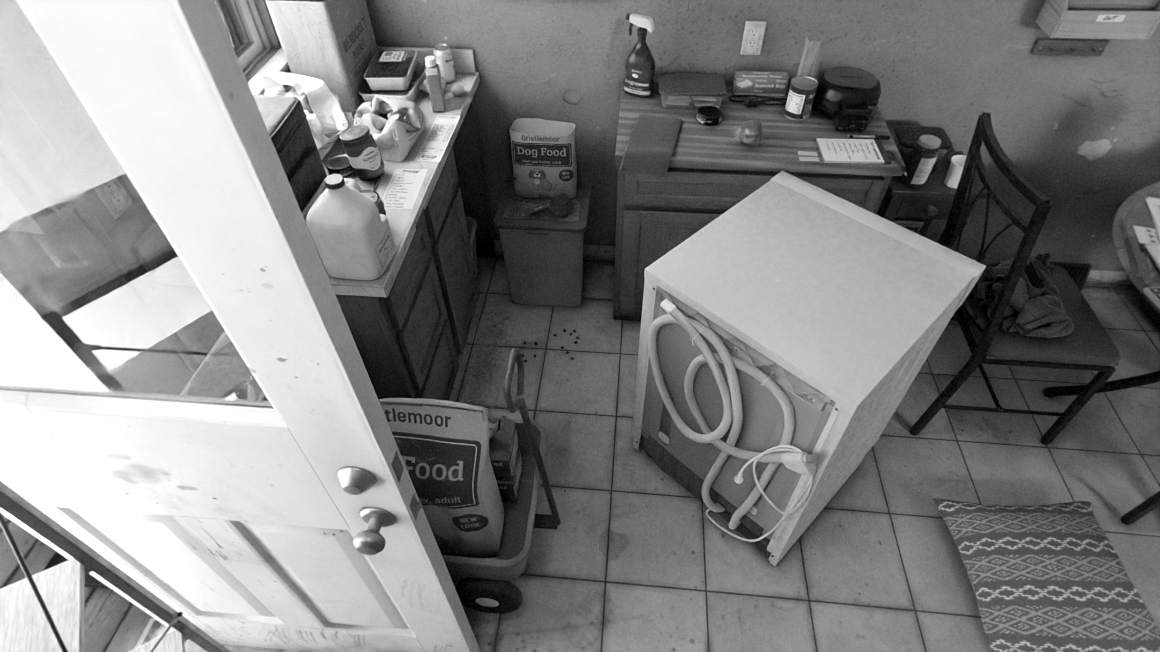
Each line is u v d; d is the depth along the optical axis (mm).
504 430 1672
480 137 2585
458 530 1596
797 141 2056
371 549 1077
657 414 2015
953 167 2196
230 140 580
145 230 1608
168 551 1358
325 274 753
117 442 1018
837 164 1967
